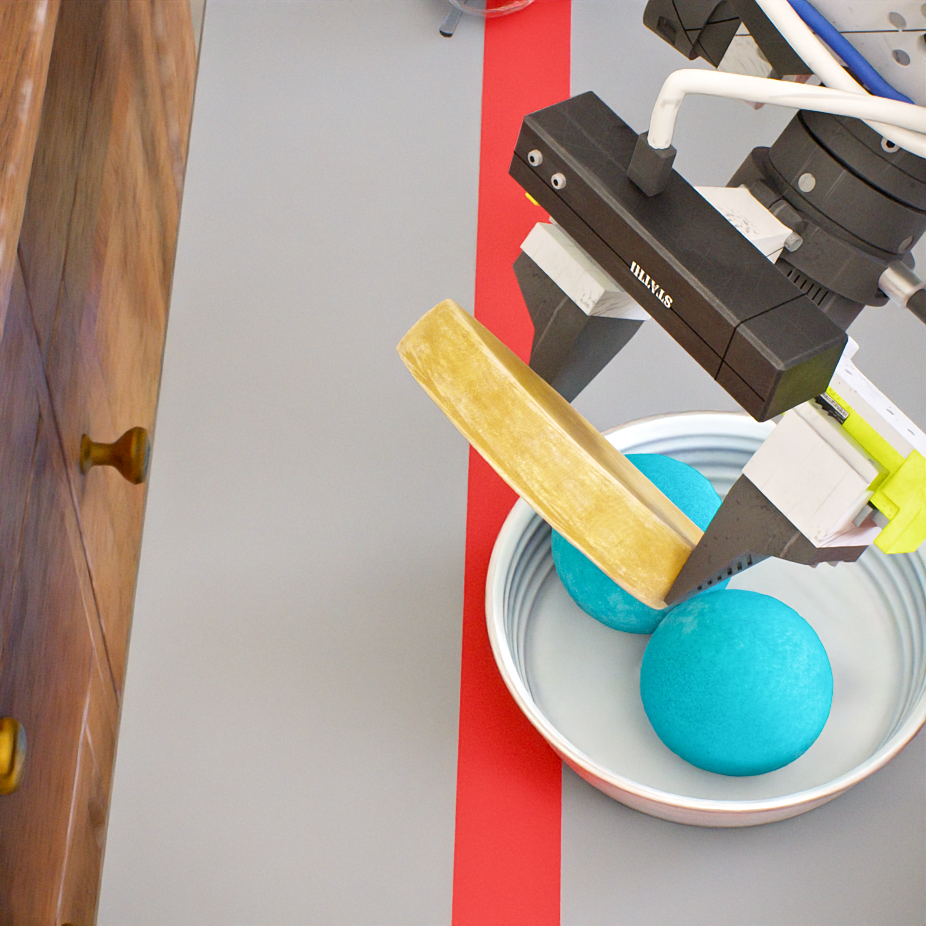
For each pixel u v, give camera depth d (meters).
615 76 1.215
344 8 1.241
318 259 1.155
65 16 1.301
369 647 1.044
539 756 1.016
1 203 1.086
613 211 0.815
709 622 0.969
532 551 1.041
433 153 1.189
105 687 1.501
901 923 0.976
